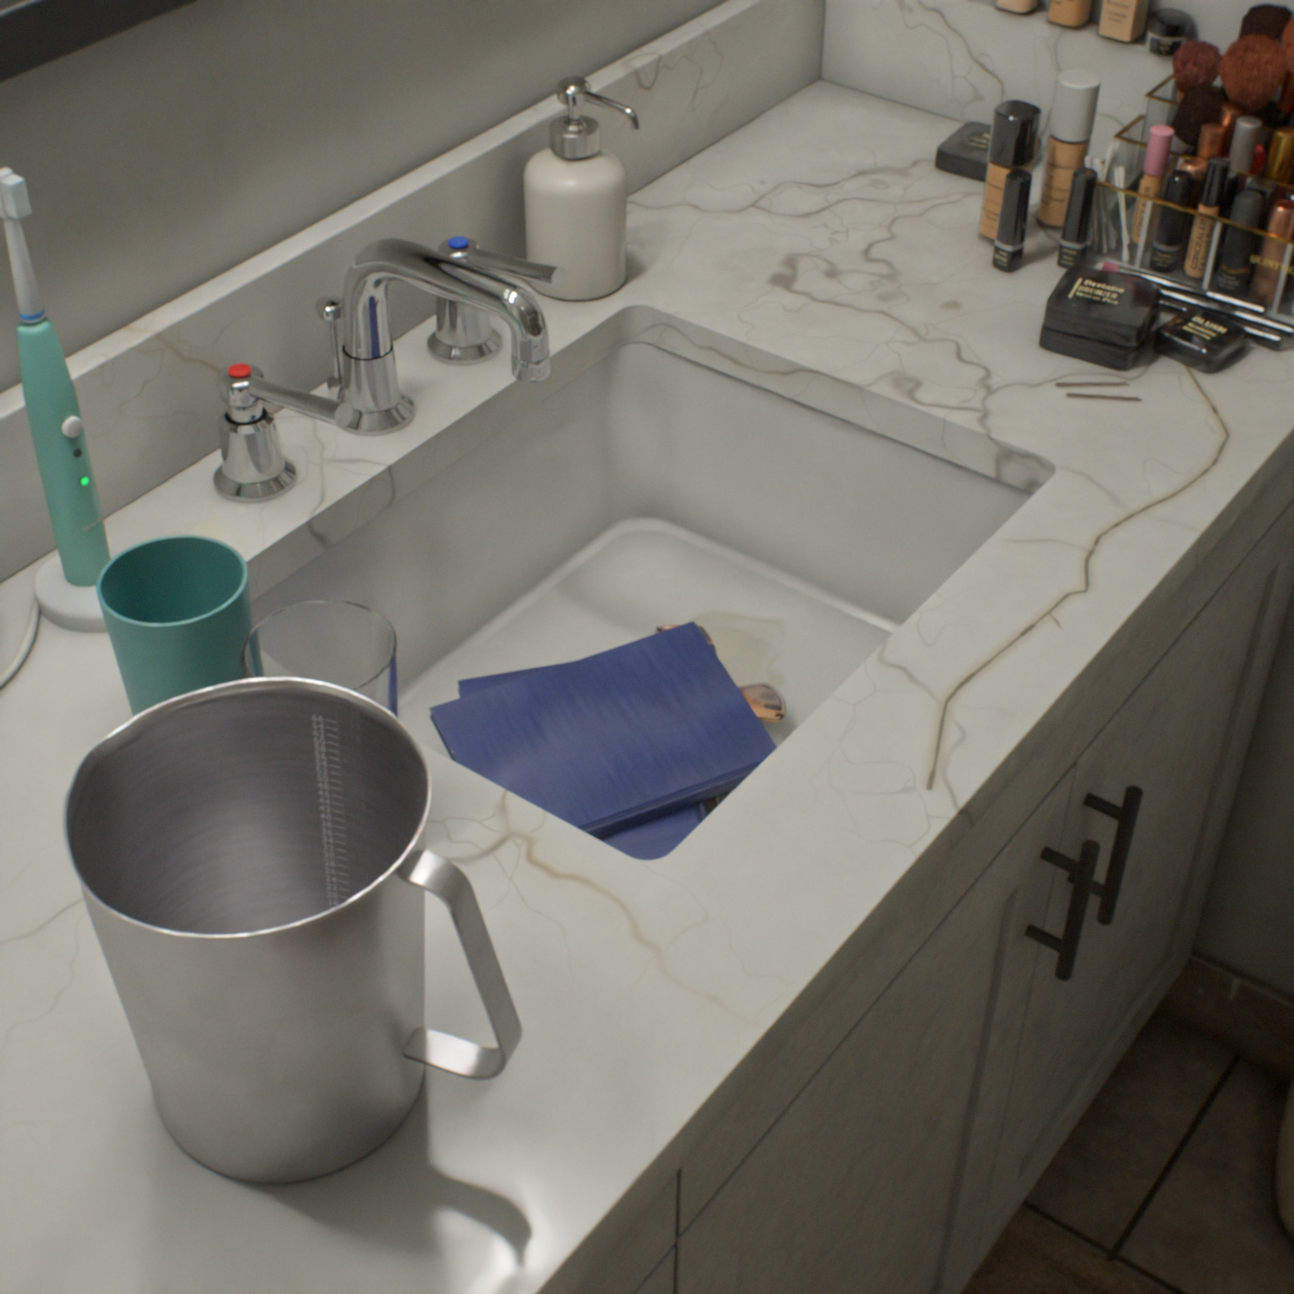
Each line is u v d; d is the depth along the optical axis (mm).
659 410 1430
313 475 1221
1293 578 1658
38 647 1090
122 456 1174
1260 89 1381
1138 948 1775
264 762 834
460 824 986
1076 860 1415
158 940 713
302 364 1276
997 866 1246
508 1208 813
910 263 1435
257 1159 807
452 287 1148
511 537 1371
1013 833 1247
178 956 716
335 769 832
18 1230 803
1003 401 1293
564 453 1392
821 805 999
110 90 1087
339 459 1235
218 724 816
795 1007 907
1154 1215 1864
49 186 1078
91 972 910
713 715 1254
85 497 1069
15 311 1093
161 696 974
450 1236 803
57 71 1052
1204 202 1370
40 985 903
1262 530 1491
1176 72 1412
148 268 1162
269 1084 770
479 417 1291
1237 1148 1923
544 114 1390
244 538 1168
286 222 1244
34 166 1065
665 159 1535
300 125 1220
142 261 1156
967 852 1179
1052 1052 1645
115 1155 832
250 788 841
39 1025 885
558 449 1384
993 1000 1390
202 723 812
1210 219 1367
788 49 1622
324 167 1253
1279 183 1374
